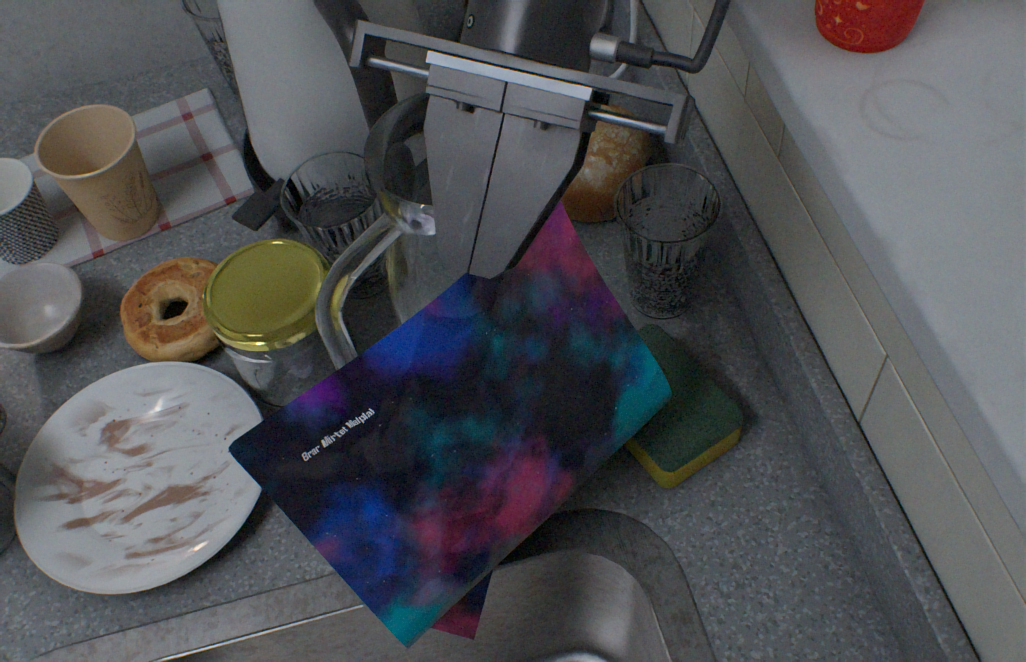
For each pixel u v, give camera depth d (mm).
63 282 759
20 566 670
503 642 734
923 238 465
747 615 613
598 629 736
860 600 612
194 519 672
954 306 444
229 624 635
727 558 633
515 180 445
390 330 748
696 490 659
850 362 605
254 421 694
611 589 674
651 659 653
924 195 479
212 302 658
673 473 642
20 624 649
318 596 640
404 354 465
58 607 653
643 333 689
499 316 495
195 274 756
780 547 634
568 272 535
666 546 639
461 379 488
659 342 685
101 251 811
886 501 581
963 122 501
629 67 861
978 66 521
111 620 645
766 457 668
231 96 899
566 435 553
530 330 517
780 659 597
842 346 611
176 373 722
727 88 693
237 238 809
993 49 526
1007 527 474
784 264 672
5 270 808
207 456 698
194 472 692
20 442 723
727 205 707
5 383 751
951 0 549
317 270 665
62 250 814
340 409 465
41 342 719
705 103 747
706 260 758
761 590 620
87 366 753
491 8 421
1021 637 487
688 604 618
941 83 516
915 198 478
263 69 699
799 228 630
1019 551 469
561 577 673
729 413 651
